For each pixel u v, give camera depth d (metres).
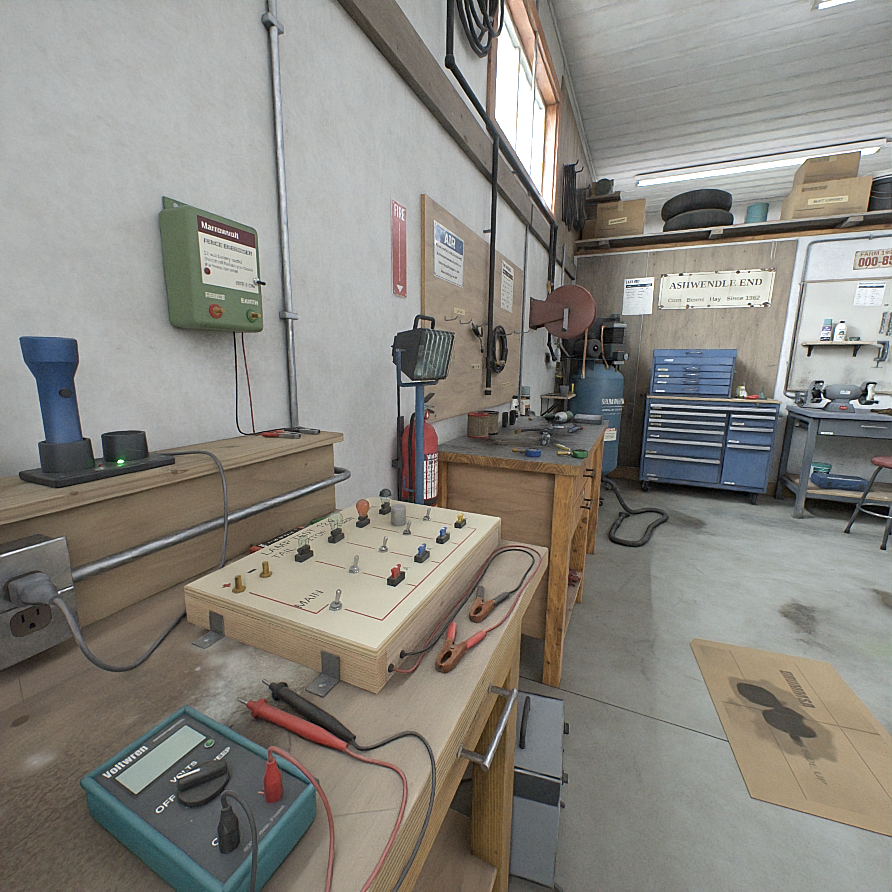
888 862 1.097
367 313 1.330
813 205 3.621
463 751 0.506
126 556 0.565
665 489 4.402
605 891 1.028
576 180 4.323
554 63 3.143
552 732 1.075
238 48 0.858
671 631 2.042
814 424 3.462
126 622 0.566
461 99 1.710
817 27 3.078
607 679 1.724
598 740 1.442
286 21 0.957
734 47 3.282
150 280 0.746
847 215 3.523
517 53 2.691
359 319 1.296
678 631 2.043
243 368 0.936
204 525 0.667
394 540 0.712
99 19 0.647
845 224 3.597
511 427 2.367
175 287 0.753
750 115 4.163
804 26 3.048
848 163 3.491
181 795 0.305
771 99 3.911
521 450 1.650
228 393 0.907
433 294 1.681
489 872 0.875
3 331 0.582
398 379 1.132
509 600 0.632
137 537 0.604
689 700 1.621
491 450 1.729
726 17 3.002
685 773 1.330
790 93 3.797
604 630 2.042
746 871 1.073
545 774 0.964
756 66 3.485
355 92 1.188
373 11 1.169
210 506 0.705
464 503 1.758
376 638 0.458
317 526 0.767
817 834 1.161
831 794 1.267
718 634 2.024
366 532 0.743
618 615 2.167
